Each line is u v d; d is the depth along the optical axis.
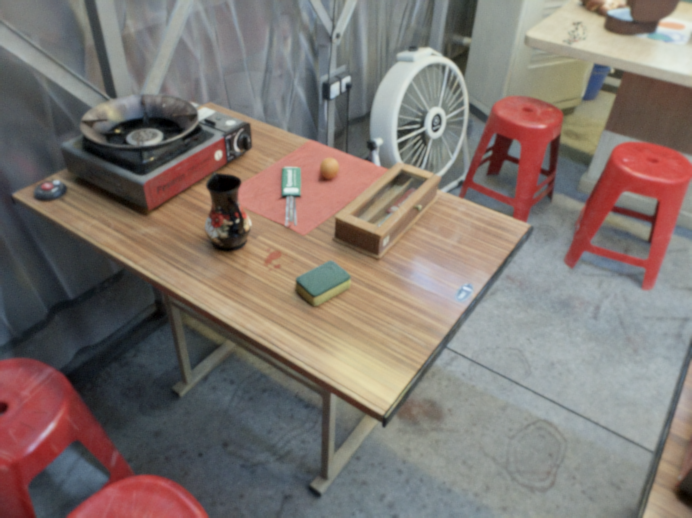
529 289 2.282
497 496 1.618
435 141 2.687
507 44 3.013
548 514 1.584
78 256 2.096
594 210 2.251
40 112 2.948
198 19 3.547
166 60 1.605
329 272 1.148
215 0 2.306
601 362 2.006
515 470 1.681
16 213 1.829
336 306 1.122
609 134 2.634
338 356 1.026
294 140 1.619
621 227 2.622
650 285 2.291
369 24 3.666
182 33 3.489
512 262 2.406
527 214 2.560
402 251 1.258
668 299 2.264
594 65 3.683
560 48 2.273
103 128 1.401
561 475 1.674
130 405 1.807
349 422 1.787
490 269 1.222
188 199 1.382
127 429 1.742
